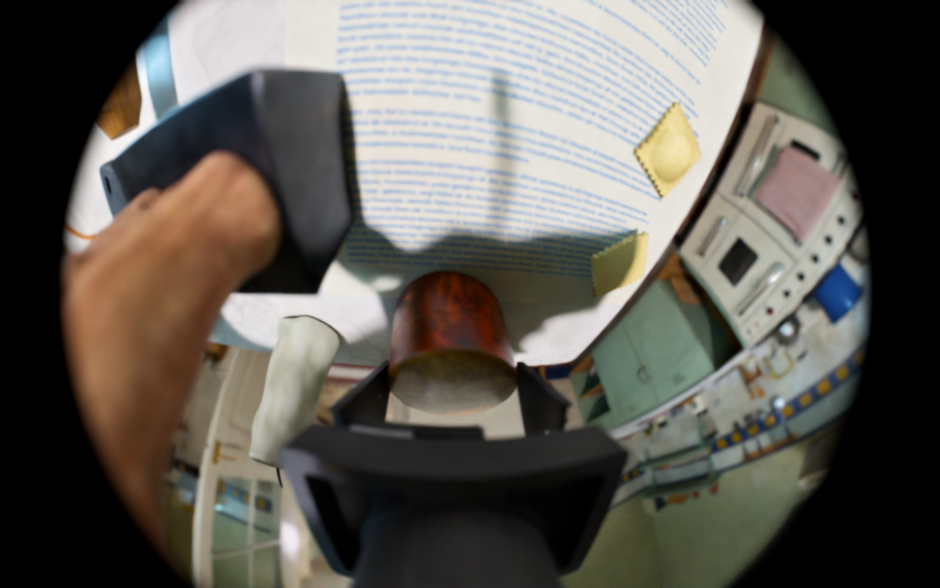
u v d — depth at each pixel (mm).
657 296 1263
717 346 911
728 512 482
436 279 129
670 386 1062
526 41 53
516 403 1359
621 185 101
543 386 101
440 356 101
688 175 92
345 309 153
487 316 124
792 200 296
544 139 85
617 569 797
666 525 929
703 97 54
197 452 868
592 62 57
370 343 187
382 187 96
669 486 1108
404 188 98
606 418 1601
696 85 51
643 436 1652
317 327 152
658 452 1404
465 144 86
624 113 72
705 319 1080
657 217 116
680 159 75
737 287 678
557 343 218
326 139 60
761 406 611
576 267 144
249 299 135
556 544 55
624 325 1563
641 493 1335
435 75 63
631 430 1373
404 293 137
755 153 443
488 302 134
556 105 73
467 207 108
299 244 55
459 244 124
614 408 1518
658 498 1083
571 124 79
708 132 68
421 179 96
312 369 139
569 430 62
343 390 2411
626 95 65
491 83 67
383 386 124
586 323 198
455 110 75
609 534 1081
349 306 151
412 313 118
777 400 494
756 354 738
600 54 53
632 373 1416
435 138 83
